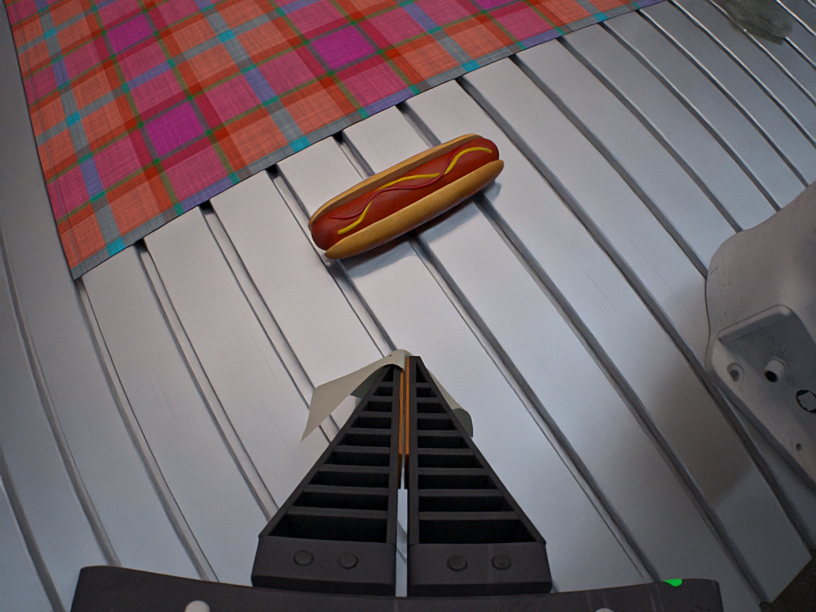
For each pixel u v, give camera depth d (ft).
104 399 1.148
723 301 1.202
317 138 1.410
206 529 1.056
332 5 1.614
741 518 1.076
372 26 1.576
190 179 1.359
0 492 1.048
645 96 1.512
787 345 1.025
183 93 1.471
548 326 1.239
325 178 1.368
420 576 0.398
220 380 1.175
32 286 1.244
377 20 1.587
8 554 0.997
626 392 1.213
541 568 0.405
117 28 1.595
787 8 1.780
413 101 1.467
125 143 1.405
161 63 1.521
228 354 1.197
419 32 1.569
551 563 1.050
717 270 1.260
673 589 0.360
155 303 1.237
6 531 1.016
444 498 0.478
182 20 1.597
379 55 1.528
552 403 1.175
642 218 1.352
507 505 0.472
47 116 1.451
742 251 1.181
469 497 0.478
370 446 0.558
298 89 1.474
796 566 1.027
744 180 1.416
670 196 1.381
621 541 1.101
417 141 1.416
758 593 1.031
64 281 1.252
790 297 0.965
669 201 1.375
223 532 1.056
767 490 1.098
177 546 1.039
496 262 1.294
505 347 1.219
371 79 1.491
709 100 1.526
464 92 1.485
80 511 1.050
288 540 0.421
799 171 1.449
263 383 1.176
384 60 1.520
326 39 1.552
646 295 1.291
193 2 1.633
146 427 1.130
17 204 1.336
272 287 1.258
